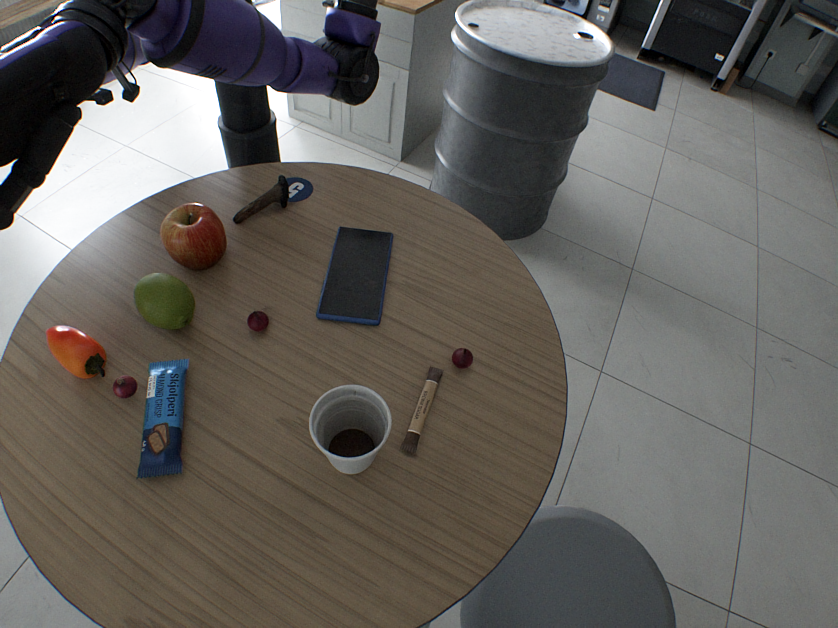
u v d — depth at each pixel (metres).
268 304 0.550
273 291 0.562
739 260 2.359
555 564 0.678
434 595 0.386
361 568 0.392
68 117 0.481
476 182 1.974
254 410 0.468
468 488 0.447
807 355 2.012
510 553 0.682
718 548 1.439
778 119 3.612
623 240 2.324
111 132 2.394
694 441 1.678
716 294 2.175
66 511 0.382
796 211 2.753
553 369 0.543
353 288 0.567
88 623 1.100
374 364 0.518
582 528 0.716
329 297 0.554
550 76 1.564
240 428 0.455
